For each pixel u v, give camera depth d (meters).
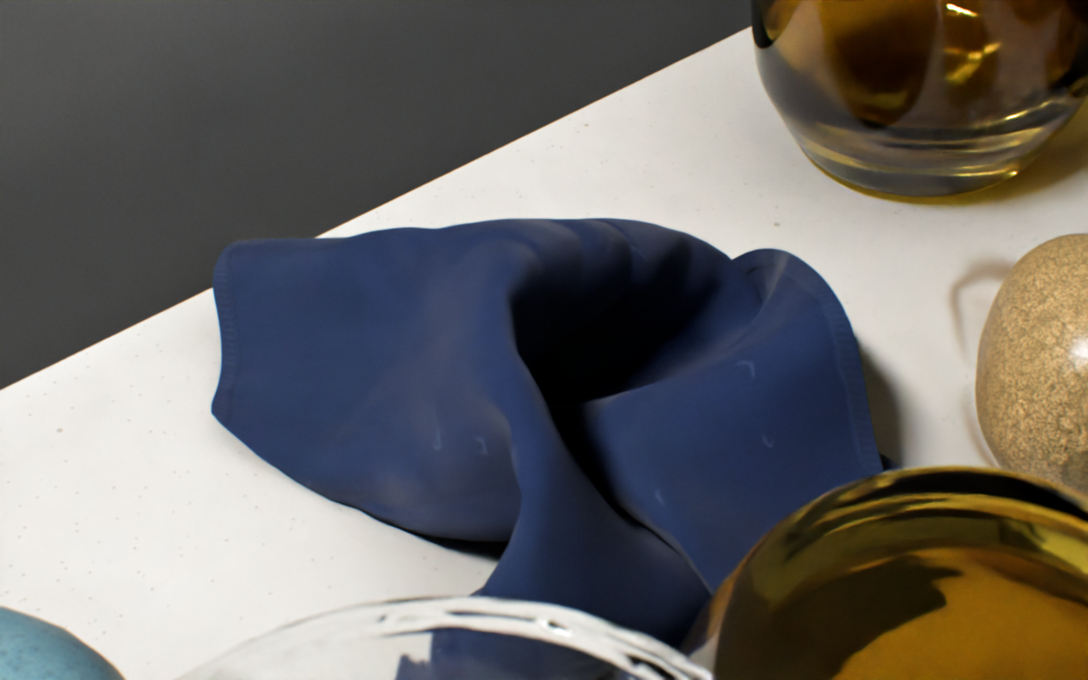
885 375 0.397
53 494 0.384
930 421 0.386
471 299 0.346
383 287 0.391
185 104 0.480
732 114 0.471
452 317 0.355
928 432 0.384
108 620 0.358
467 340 0.337
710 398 0.350
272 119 0.499
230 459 0.389
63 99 0.457
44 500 0.383
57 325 0.489
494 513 0.343
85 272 0.486
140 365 0.413
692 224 0.439
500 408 0.321
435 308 0.370
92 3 0.449
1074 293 0.339
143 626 0.357
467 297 0.350
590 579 0.318
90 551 0.372
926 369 0.398
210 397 0.404
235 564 0.367
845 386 0.354
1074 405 0.334
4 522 0.379
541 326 0.356
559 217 0.444
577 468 0.320
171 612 0.359
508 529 0.345
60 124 0.460
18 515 0.381
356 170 0.525
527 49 0.543
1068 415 0.335
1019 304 0.347
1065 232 0.429
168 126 0.480
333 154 0.518
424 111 0.530
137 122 0.473
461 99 0.537
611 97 0.479
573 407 0.369
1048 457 0.341
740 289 0.409
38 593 0.365
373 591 0.360
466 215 0.446
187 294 0.510
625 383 0.395
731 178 0.451
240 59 0.483
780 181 0.449
